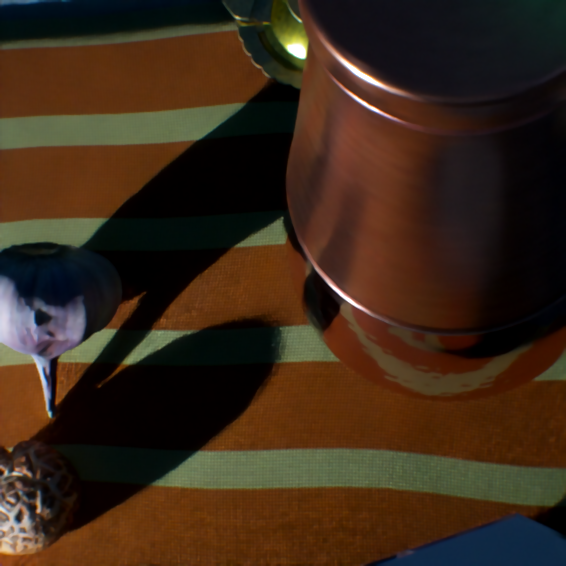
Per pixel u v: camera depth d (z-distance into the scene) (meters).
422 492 0.531
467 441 0.536
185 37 0.607
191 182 0.584
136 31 0.610
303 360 0.553
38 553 0.537
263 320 0.560
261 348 0.556
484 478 0.530
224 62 0.601
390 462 0.536
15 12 0.623
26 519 0.521
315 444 0.541
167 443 0.547
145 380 0.556
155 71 0.602
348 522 0.530
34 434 0.553
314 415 0.545
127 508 0.540
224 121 0.592
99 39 0.610
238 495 0.537
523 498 0.526
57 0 0.622
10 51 0.613
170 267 0.572
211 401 0.551
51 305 0.521
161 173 0.586
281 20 0.595
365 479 0.534
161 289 0.569
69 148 0.595
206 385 0.553
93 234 0.580
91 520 0.539
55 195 0.588
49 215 0.585
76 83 0.604
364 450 0.538
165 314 0.565
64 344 0.534
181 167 0.586
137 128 0.594
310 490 0.535
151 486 0.542
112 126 0.596
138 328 0.564
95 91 0.602
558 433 0.533
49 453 0.533
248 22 0.603
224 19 0.608
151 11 0.613
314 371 0.551
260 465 0.540
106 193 0.586
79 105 0.601
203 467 0.542
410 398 0.543
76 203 0.586
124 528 0.537
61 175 0.591
